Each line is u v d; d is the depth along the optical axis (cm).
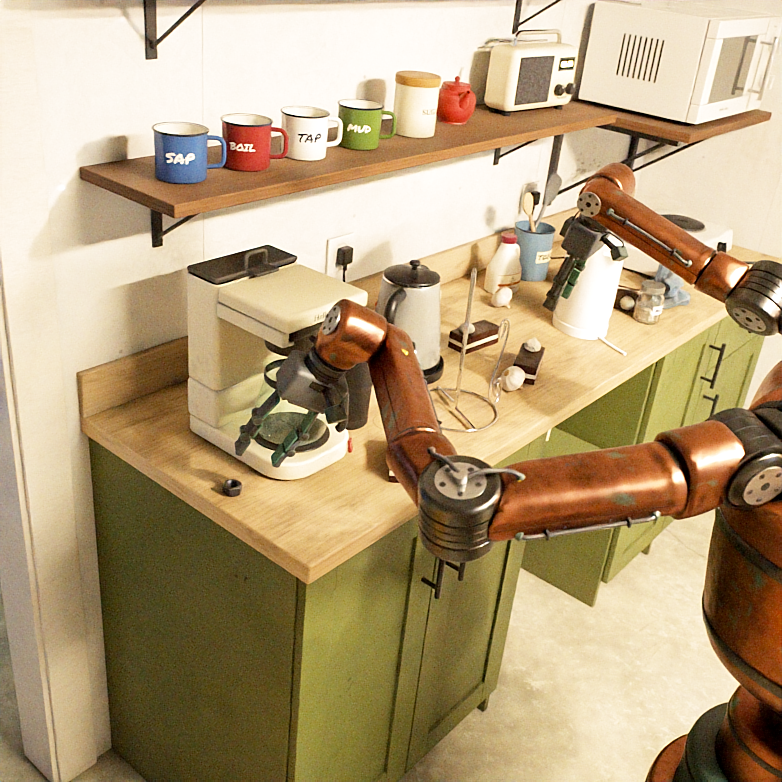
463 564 175.2
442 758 219.7
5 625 244.9
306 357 138.8
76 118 147.8
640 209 164.9
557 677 246.4
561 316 224.1
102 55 147.1
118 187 145.7
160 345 178.6
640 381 238.2
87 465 176.5
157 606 177.0
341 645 160.7
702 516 320.3
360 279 218.8
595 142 285.4
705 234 281.7
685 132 237.5
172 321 179.5
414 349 140.2
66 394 166.5
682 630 267.4
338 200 203.6
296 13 174.6
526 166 259.3
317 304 146.8
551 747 225.6
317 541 143.8
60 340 161.2
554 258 271.3
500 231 261.2
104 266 162.5
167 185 146.2
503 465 182.6
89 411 169.7
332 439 163.3
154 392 180.4
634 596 279.0
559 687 243.3
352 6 185.0
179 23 146.5
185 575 166.2
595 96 256.5
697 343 249.0
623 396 242.9
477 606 201.3
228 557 154.8
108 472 173.1
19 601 182.6
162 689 186.9
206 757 183.5
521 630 261.3
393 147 182.1
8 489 168.9
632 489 111.4
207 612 165.2
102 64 147.7
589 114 231.3
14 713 220.0
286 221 193.5
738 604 129.1
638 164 315.0
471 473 110.2
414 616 177.0
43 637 183.5
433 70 212.1
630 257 265.3
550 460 114.4
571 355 213.2
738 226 302.5
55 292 155.4
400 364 130.4
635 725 234.2
